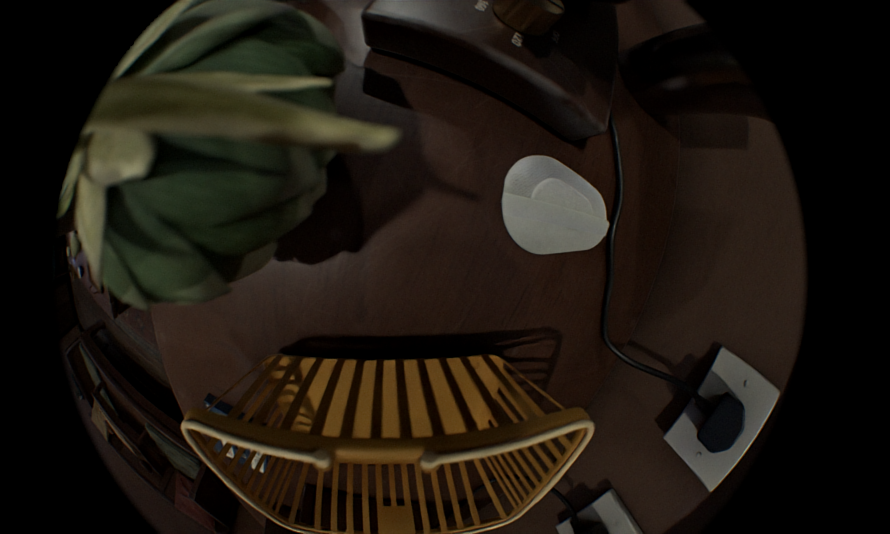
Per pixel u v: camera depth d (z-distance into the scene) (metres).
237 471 0.166
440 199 0.116
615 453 0.139
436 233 0.121
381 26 0.062
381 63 0.090
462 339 0.141
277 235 0.052
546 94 0.078
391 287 0.126
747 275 0.063
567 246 0.132
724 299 0.086
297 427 0.139
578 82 0.072
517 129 0.110
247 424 0.055
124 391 0.453
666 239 0.150
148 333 0.762
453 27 0.060
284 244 0.111
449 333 0.139
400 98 0.098
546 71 0.070
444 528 0.103
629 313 0.163
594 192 0.126
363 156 0.105
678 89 0.061
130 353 0.753
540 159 0.116
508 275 0.133
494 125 0.108
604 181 0.125
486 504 0.245
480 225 0.123
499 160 0.114
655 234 0.145
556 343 0.155
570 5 0.054
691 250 0.127
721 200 0.090
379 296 0.126
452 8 0.056
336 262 0.118
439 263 0.126
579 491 0.148
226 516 0.546
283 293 0.118
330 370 0.132
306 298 0.121
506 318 0.142
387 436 0.155
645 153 0.123
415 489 0.196
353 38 0.082
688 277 0.128
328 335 0.128
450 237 0.123
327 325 0.127
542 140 0.113
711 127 0.080
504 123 0.108
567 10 0.056
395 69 0.092
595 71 0.070
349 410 0.080
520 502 0.100
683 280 0.133
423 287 0.128
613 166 0.123
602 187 0.126
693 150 0.114
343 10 0.072
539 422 0.068
